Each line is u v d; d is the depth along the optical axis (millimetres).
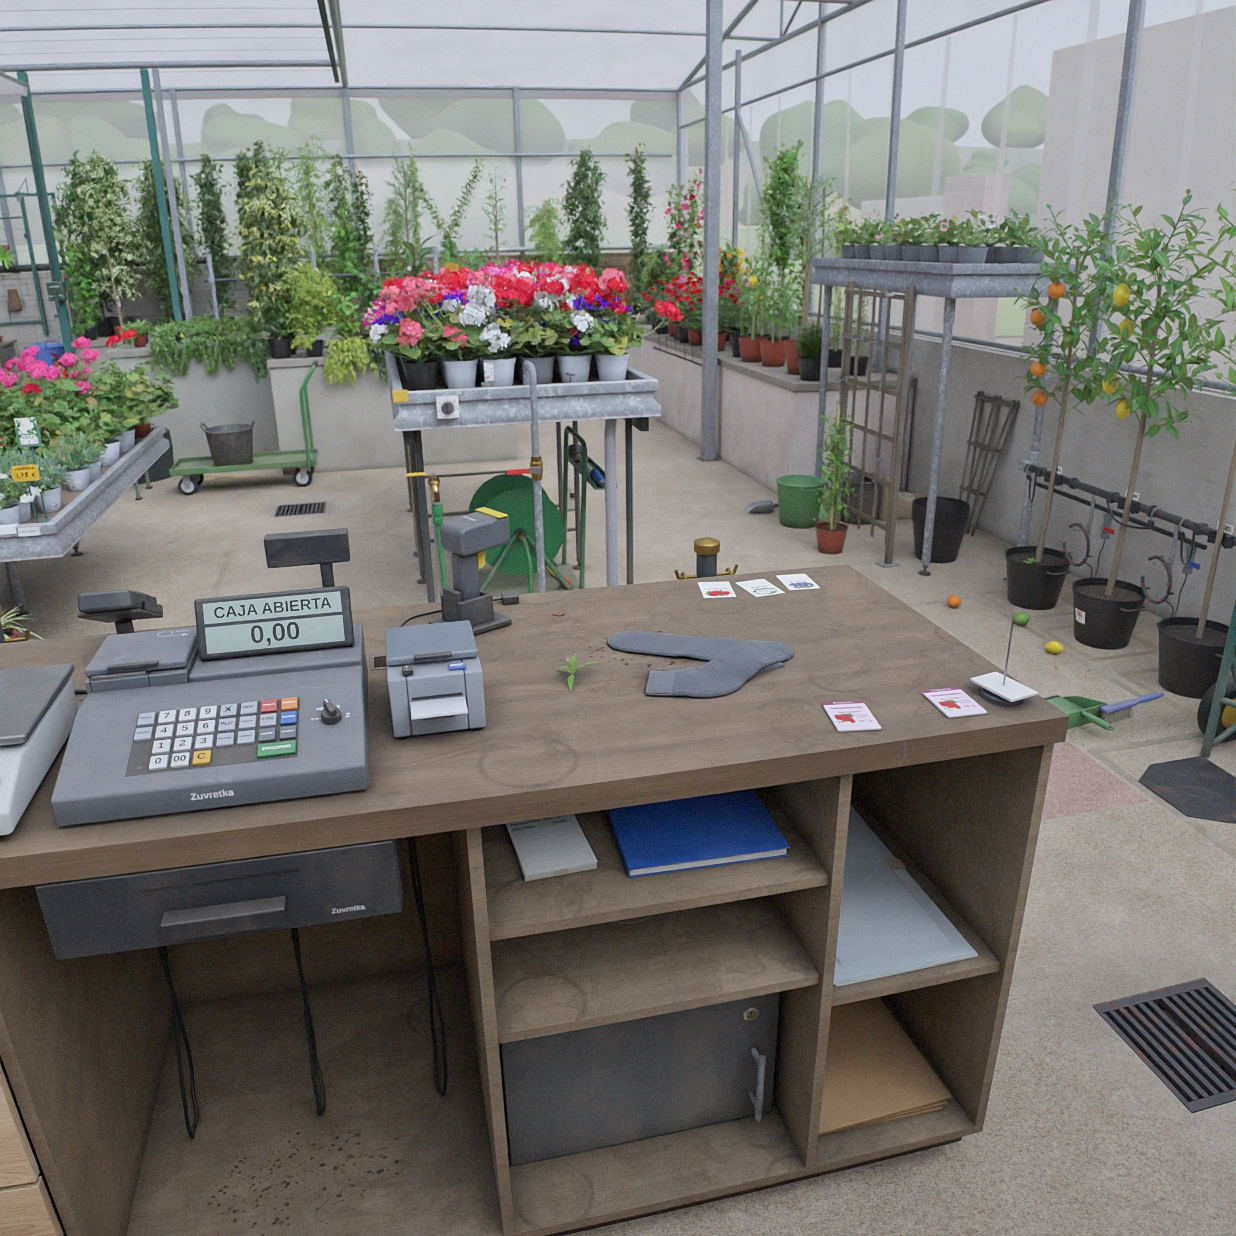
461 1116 1686
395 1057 1813
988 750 1327
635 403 3398
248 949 1933
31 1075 1206
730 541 5215
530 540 3988
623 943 1515
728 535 5319
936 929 1589
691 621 1696
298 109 9135
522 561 4049
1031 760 1406
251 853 1126
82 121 8745
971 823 1579
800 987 1441
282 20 7636
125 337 4944
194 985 1934
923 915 1623
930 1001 1763
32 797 1150
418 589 4574
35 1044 1231
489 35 8248
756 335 6888
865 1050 1789
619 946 1509
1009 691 1375
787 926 1546
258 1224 1487
